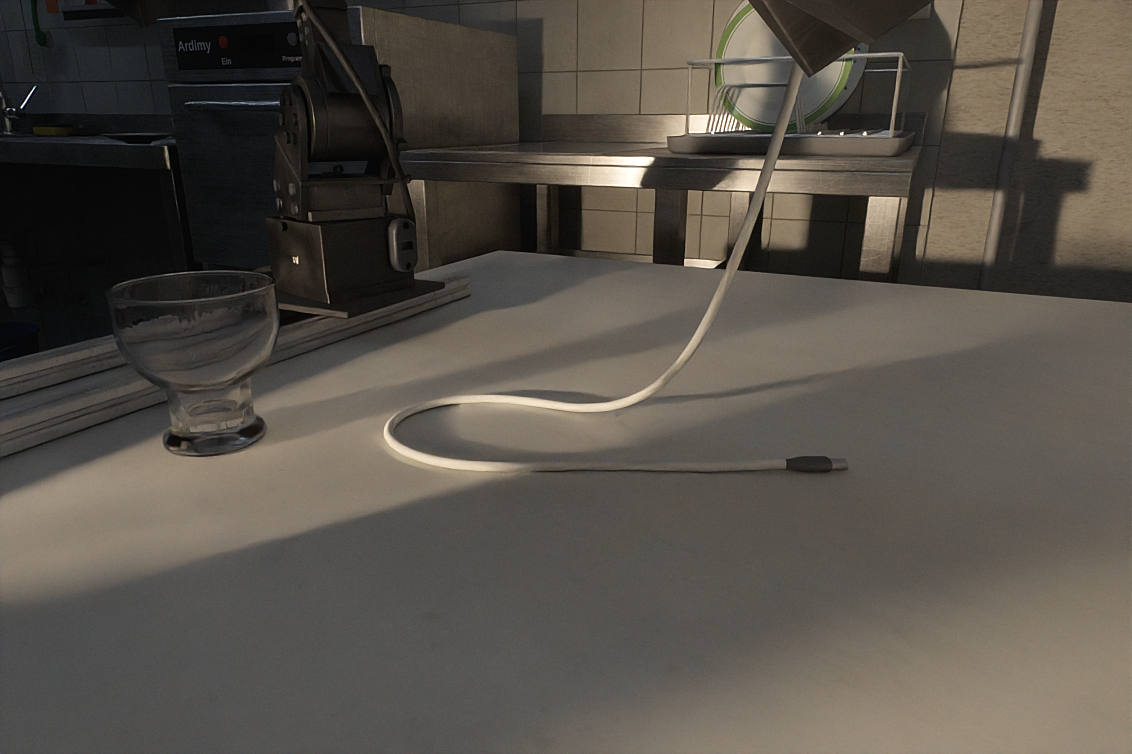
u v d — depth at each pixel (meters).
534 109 1.793
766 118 1.230
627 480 0.400
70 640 0.279
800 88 1.209
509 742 0.233
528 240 1.896
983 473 0.409
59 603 0.300
